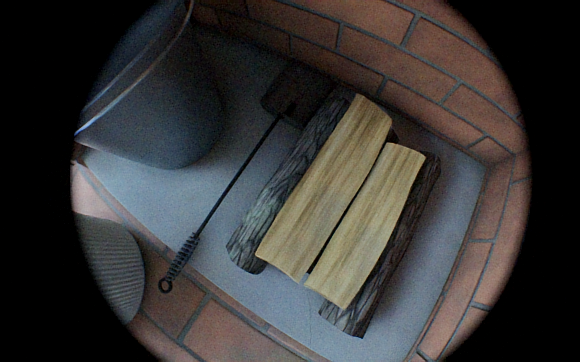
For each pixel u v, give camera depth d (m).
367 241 0.282
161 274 0.414
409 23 0.268
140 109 0.220
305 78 0.464
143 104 0.219
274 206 0.314
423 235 0.374
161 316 0.389
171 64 0.222
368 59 0.367
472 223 0.373
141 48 0.351
